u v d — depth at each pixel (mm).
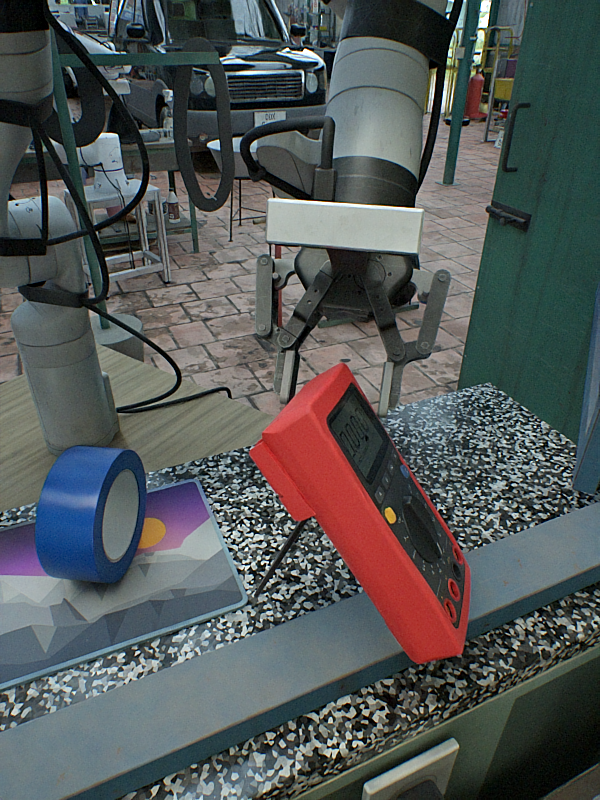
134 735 384
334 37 14857
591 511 562
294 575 533
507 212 1461
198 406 890
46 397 731
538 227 1378
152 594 510
